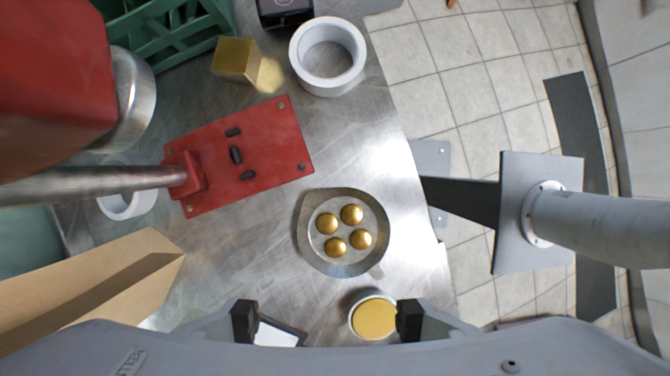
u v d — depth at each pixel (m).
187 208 0.351
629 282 1.438
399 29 1.200
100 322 0.067
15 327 0.149
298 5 0.302
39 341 0.057
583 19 1.225
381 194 0.379
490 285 1.353
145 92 0.082
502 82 1.250
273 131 0.349
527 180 0.397
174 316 0.381
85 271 0.208
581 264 1.387
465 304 1.355
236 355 0.066
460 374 0.058
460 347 0.070
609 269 1.414
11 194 0.102
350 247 0.382
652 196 1.152
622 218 0.223
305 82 0.320
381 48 1.205
